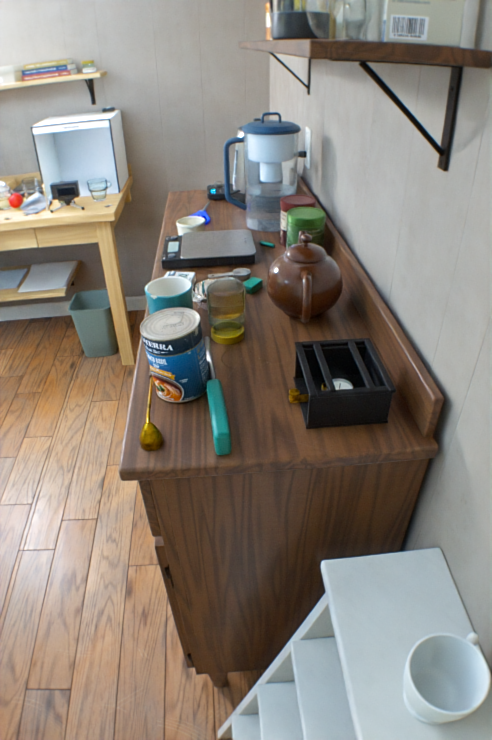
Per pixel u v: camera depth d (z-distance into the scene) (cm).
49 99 207.3
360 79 87.7
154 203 243.7
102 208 191.1
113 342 238.2
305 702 68.1
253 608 91.1
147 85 208.6
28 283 236.7
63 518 163.7
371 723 50.3
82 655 126.2
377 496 72.9
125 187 215.6
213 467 63.8
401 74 68.6
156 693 118.6
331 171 117.1
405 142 70.7
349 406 66.5
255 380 77.7
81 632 131.6
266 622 95.2
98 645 128.7
